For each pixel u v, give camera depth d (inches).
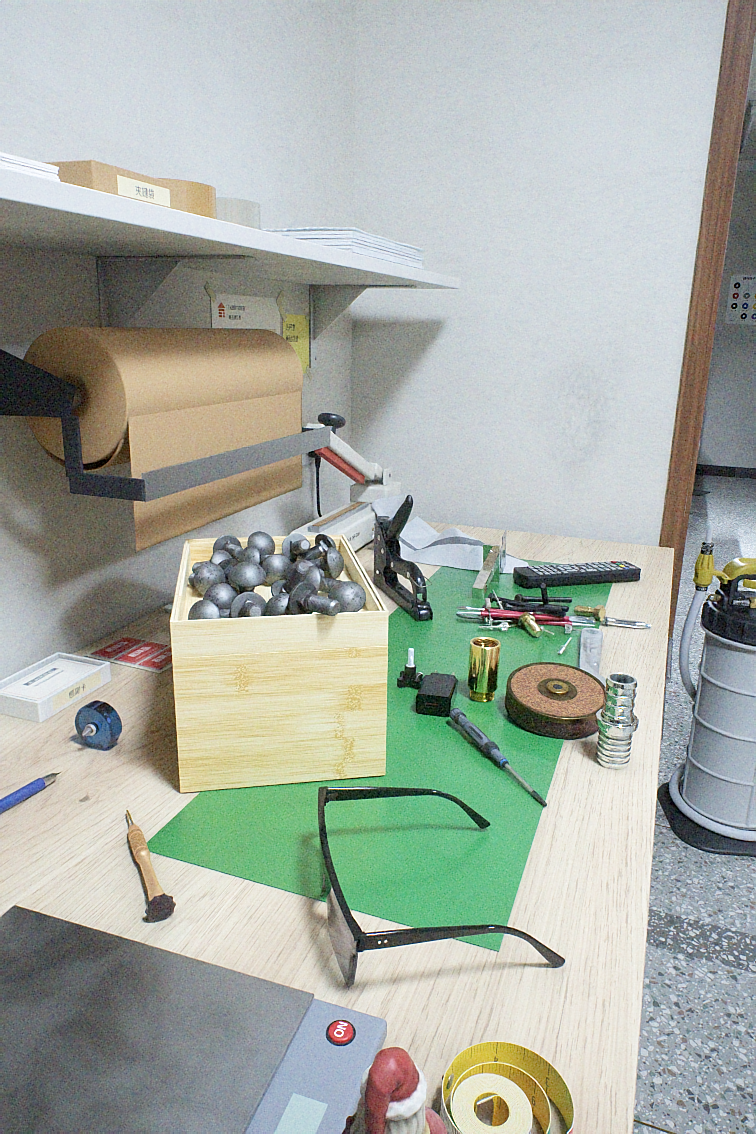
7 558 32.74
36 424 29.62
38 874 21.92
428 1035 17.23
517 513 62.34
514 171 56.08
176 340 31.85
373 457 65.39
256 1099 14.87
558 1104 15.65
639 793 26.48
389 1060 9.93
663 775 94.14
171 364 30.53
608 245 55.19
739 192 269.54
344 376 62.96
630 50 51.78
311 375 57.21
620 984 18.70
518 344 59.02
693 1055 57.67
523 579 47.01
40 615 34.89
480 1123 14.51
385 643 25.67
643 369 56.44
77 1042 15.95
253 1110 14.67
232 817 24.60
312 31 51.41
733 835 80.12
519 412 60.28
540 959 19.39
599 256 55.57
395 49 56.78
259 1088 15.09
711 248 52.77
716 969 65.54
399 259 46.70
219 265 39.12
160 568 42.86
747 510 238.07
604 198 54.53
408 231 59.72
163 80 38.28
